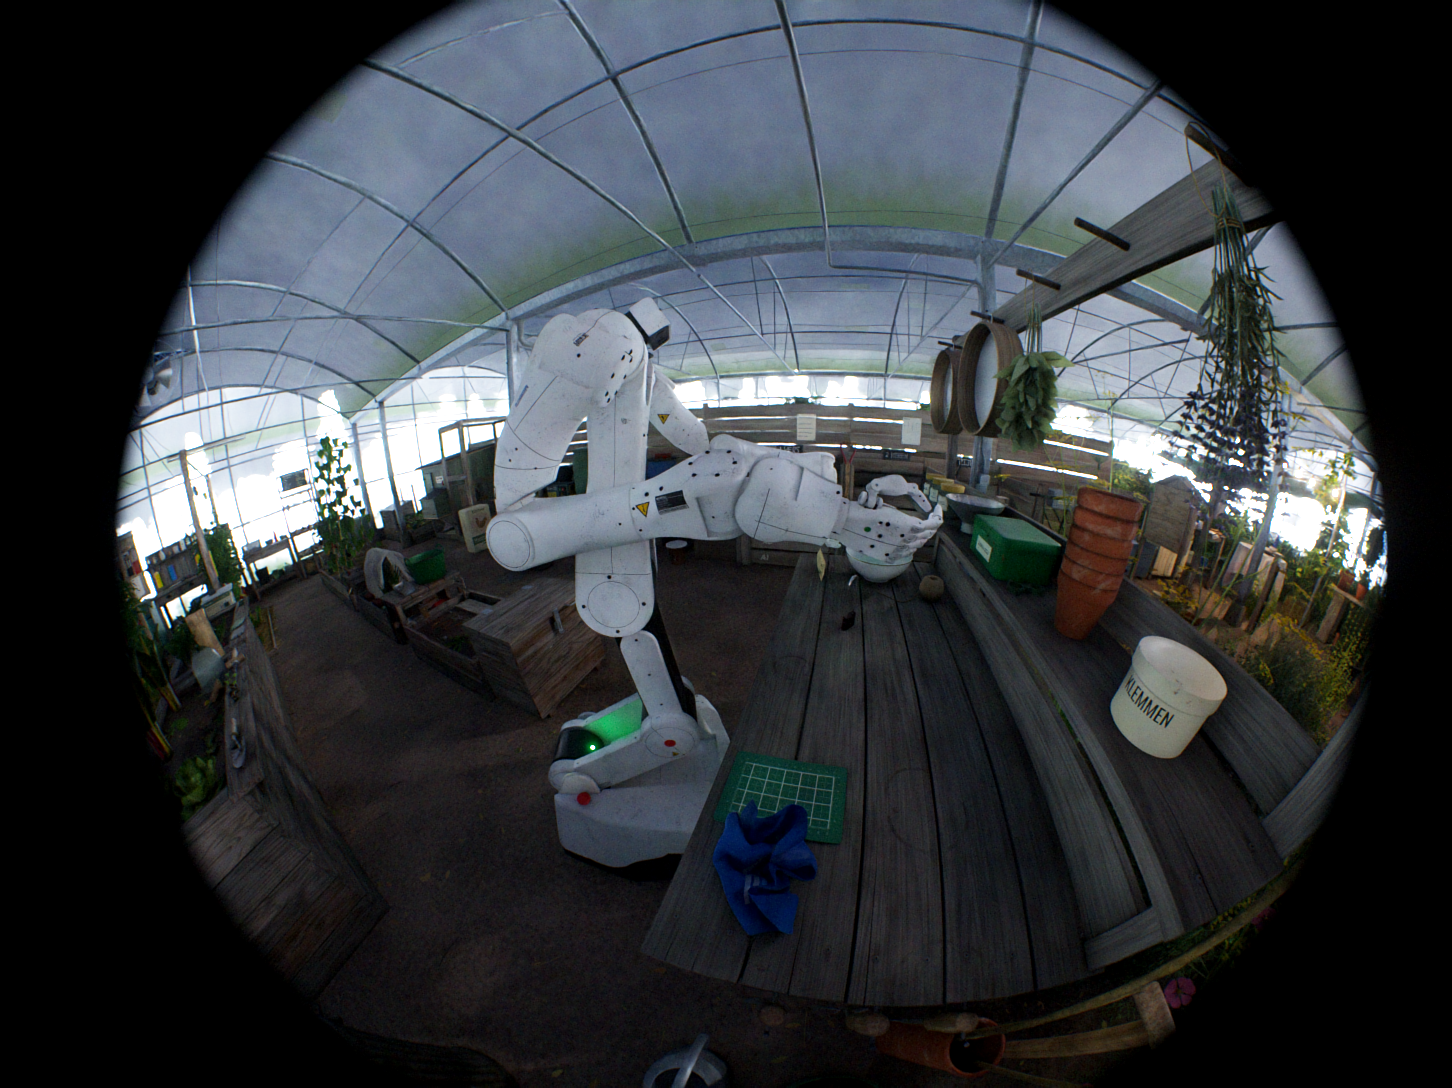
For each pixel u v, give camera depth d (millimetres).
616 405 515
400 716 1255
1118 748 157
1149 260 131
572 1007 379
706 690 1731
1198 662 132
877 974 191
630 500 402
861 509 389
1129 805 115
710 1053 301
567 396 335
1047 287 342
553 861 817
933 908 250
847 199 1336
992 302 1481
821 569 1119
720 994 483
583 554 575
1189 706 113
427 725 1256
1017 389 399
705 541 3419
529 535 399
